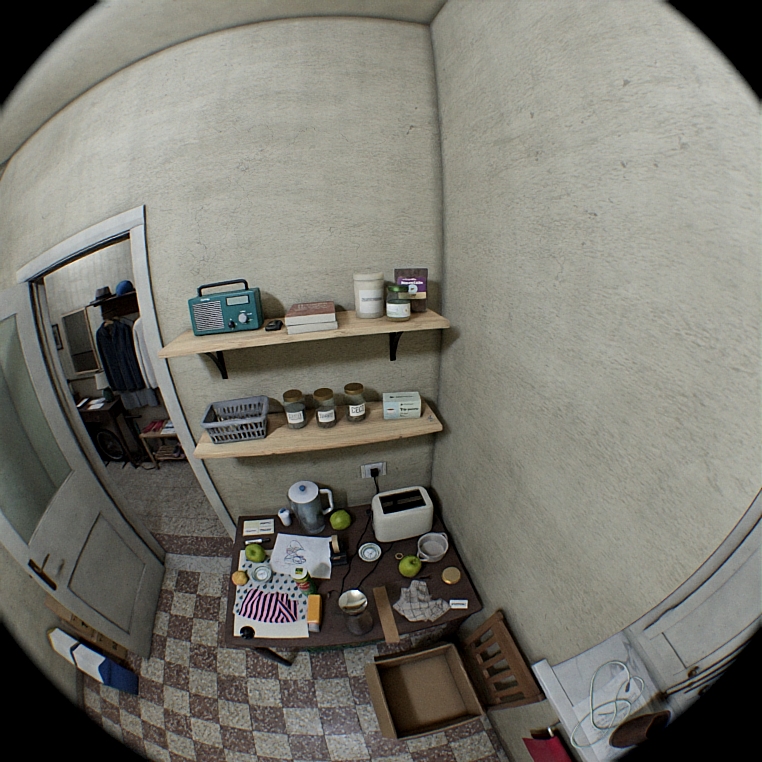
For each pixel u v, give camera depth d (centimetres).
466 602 82.6
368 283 85.5
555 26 19.5
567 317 48.4
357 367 111.1
